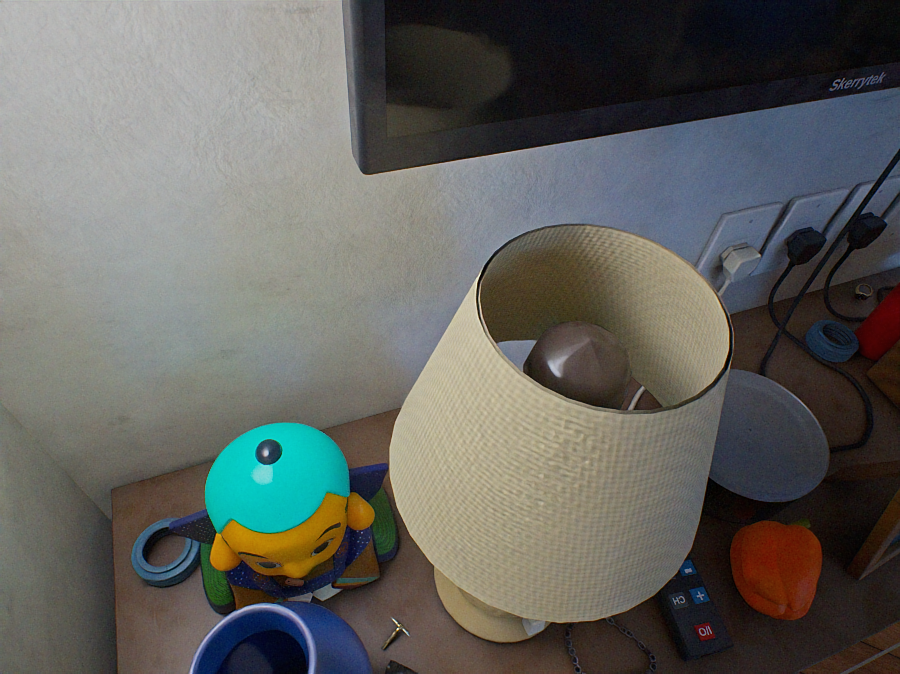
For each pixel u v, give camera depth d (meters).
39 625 0.450
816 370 0.775
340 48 0.368
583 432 0.254
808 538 0.548
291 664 0.512
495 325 0.429
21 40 0.307
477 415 0.284
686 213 0.626
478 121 0.330
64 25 0.308
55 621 0.477
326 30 0.357
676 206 0.611
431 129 0.323
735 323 0.820
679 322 0.348
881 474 0.604
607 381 0.301
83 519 0.586
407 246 0.515
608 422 0.250
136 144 0.367
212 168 0.396
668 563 0.337
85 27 0.312
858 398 0.750
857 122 0.616
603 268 0.358
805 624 0.570
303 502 0.437
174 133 0.370
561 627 0.554
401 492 0.365
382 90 0.296
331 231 0.472
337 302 0.535
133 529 0.586
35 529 0.482
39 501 0.502
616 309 0.391
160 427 0.575
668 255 0.317
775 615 0.541
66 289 0.425
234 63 0.352
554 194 0.533
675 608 0.550
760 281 0.801
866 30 0.386
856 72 0.414
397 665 0.513
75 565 0.541
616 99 0.354
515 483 0.284
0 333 0.432
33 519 0.483
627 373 0.309
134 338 0.481
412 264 0.534
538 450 0.268
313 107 0.390
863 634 0.567
